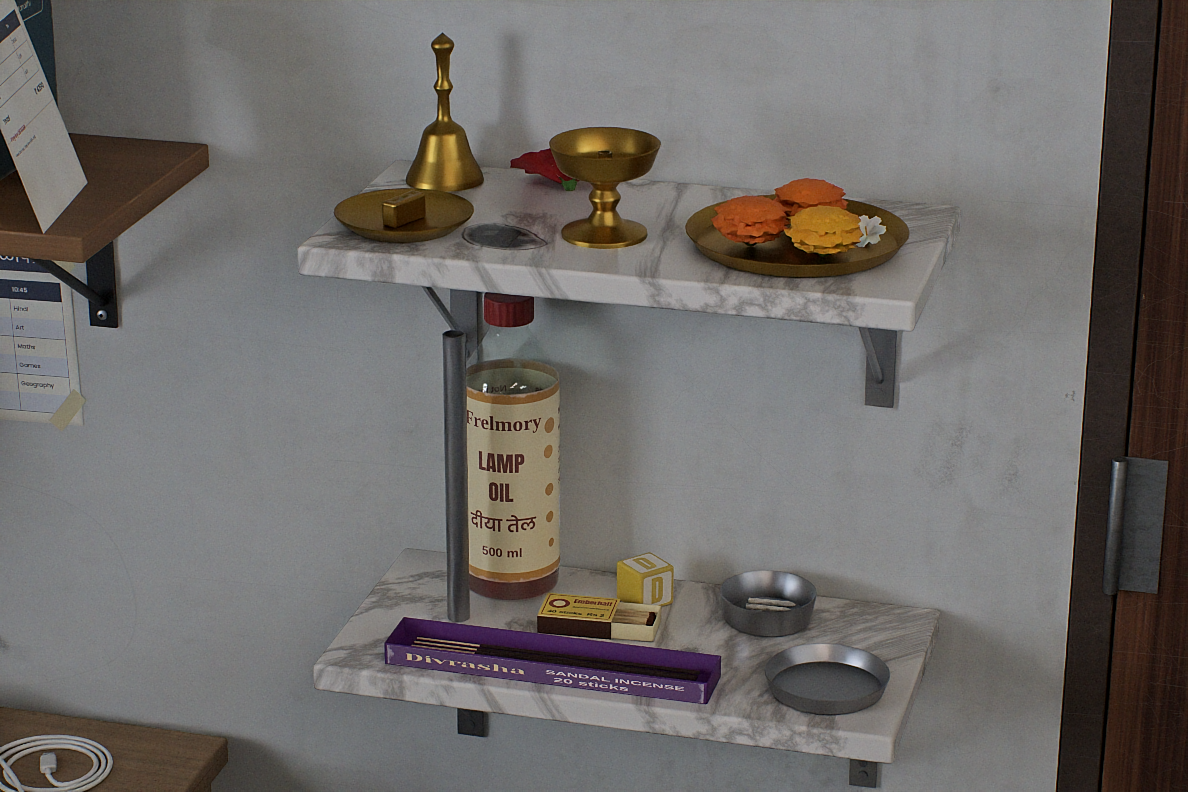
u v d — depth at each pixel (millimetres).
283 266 2090
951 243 1904
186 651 2233
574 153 1881
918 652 1986
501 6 1974
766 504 2057
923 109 1922
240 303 2110
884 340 1984
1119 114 1888
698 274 1807
